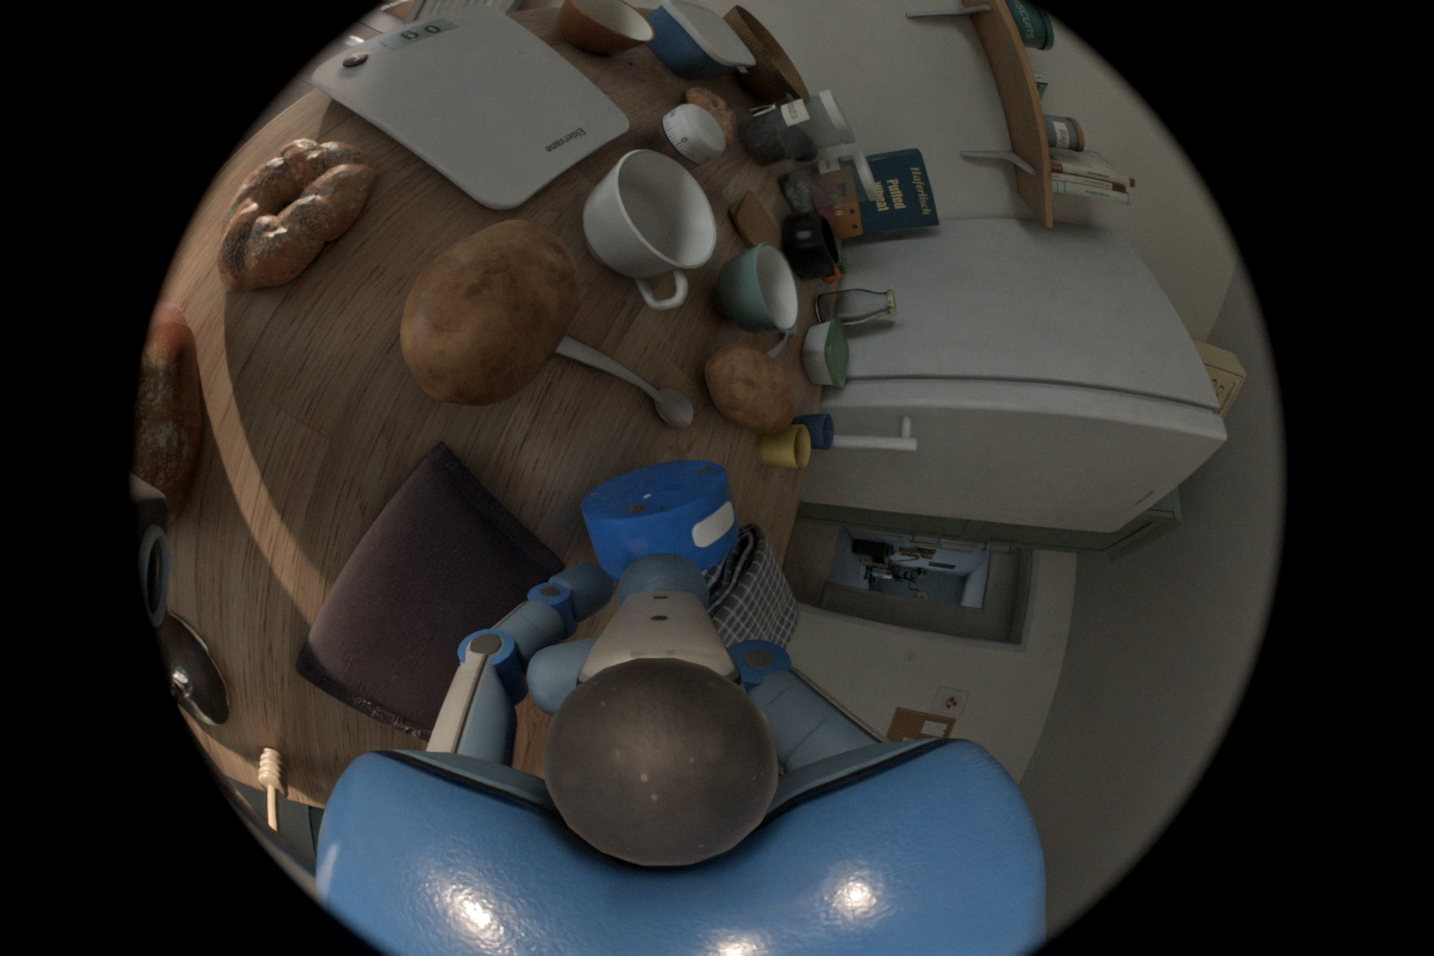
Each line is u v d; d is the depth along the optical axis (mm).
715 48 146
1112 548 638
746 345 261
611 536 155
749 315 261
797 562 2955
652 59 159
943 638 1699
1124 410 213
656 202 184
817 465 800
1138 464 242
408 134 51
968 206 472
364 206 61
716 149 184
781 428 293
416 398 116
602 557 167
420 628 107
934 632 1765
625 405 223
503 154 100
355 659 76
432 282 75
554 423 182
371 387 96
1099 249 242
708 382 264
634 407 229
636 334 223
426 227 95
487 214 120
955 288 466
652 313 233
